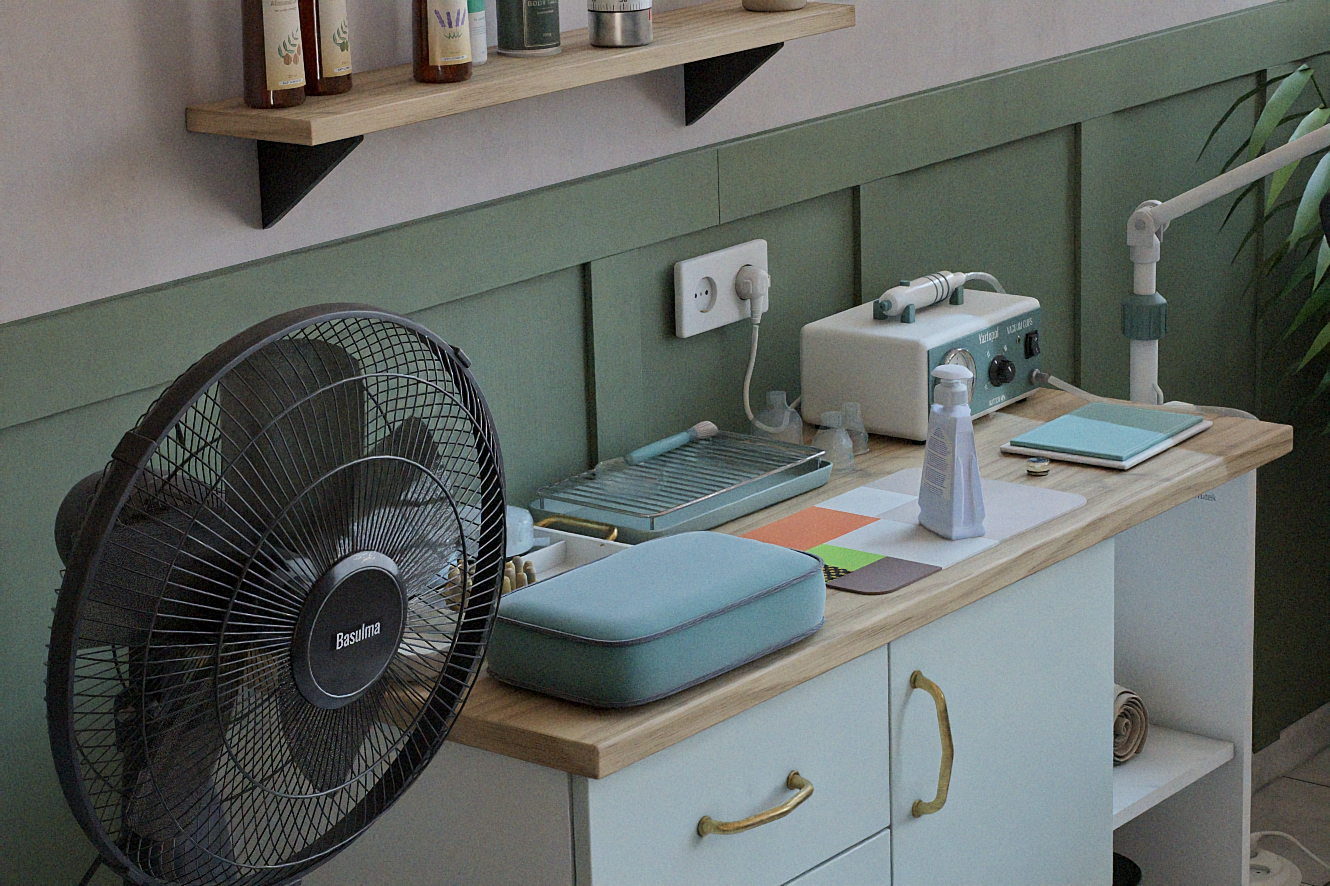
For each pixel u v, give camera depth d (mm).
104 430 2818
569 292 3288
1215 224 4330
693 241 3438
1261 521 4535
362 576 2304
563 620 2688
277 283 2945
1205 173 4289
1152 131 4164
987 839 3138
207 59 2852
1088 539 3170
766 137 3497
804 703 2859
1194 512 3555
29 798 2809
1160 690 3636
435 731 2456
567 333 3295
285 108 2808
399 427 3116
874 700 2946
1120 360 4182
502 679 2731
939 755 3047
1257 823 4496
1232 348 4416
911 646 2983
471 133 3138
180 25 2821
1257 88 4203
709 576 2780
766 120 3510
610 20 3087
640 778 2685
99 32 2750
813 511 3212
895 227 3717
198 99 2850
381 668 2351
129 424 2840
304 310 2275
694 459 3393
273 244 2948
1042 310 4014
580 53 3069
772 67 3505
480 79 2932
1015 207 3931
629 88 3318
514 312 3226
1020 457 3391
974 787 3105
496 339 3210
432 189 3105
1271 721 4647
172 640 2437
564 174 3256
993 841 3148
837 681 2895
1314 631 4736
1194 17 4208
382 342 3080
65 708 2183
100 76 2757
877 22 3648
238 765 2269
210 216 2881
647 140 3353
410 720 2730
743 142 3467
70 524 2412
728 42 3180
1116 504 3214
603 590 2751
